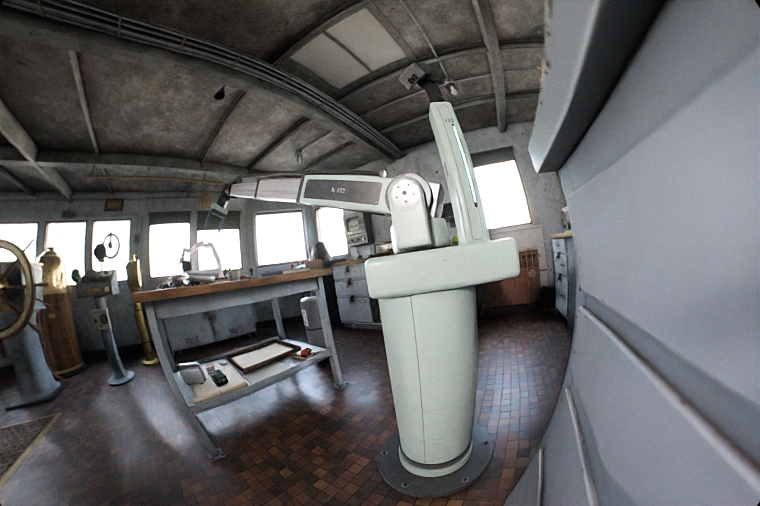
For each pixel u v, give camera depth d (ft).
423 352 1.466
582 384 0.403
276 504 0.817
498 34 2.186
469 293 1.544
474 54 3.159
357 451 2.131
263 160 7.572
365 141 7.230
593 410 0.249
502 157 6.827
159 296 1.493
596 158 0.323
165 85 1.598
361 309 8.679
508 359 3.994
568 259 4.073
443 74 4.185
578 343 0.547
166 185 5.772
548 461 0.368
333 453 2.068
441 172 8.289
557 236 4.649
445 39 2.789
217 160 6.184
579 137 0.369
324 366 5.455
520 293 6.493
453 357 1.443
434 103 1.910
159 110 2.143
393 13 2.056
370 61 3.656
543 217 6.273
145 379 2.345
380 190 1.700
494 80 3.885
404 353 1.548
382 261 1.466
